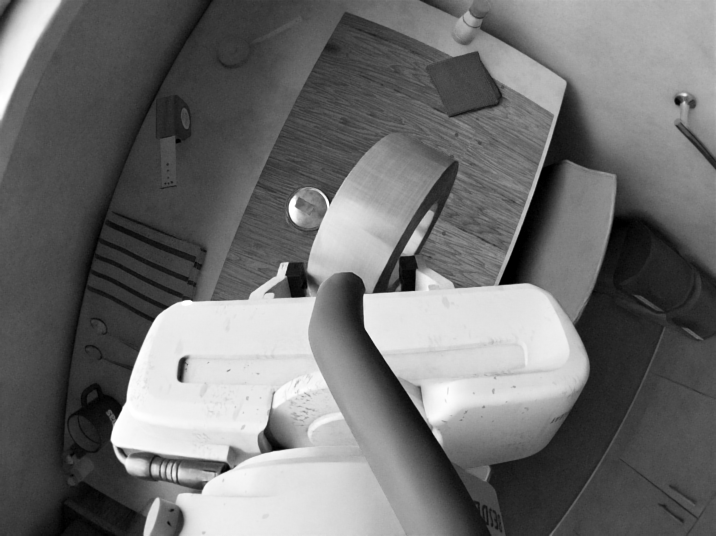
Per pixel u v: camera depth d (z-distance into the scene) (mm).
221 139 534
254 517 60
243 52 510
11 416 373
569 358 114
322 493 63
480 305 153
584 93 612
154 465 105
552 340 127
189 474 103
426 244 573
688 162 587
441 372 127
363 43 537
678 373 1210
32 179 326
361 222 179
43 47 191
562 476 1470
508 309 149
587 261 563
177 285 525
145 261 518
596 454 1479
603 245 533
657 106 505
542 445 125
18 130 210
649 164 701
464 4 534
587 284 545
